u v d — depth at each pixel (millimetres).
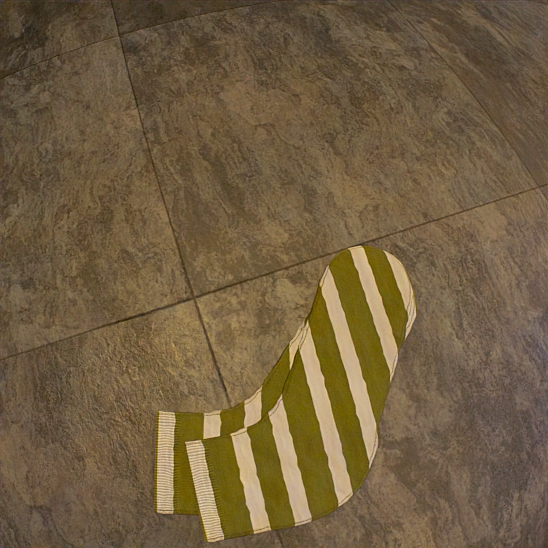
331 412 353
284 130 476
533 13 652
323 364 369
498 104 515
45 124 479
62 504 317
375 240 423
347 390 360
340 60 530
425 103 504
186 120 480
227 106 490
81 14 579
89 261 407
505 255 421
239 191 442
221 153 461
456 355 378
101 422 348
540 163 477
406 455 343
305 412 353
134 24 560
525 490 325
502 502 322
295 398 357
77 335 378
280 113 487
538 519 312
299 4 585
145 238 418
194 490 325
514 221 439
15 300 389
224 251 414
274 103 493
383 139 476
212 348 377
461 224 434
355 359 371
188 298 395
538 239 431
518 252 423
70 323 382
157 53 530
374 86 512
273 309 393
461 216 438
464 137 484
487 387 366
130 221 425
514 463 337
